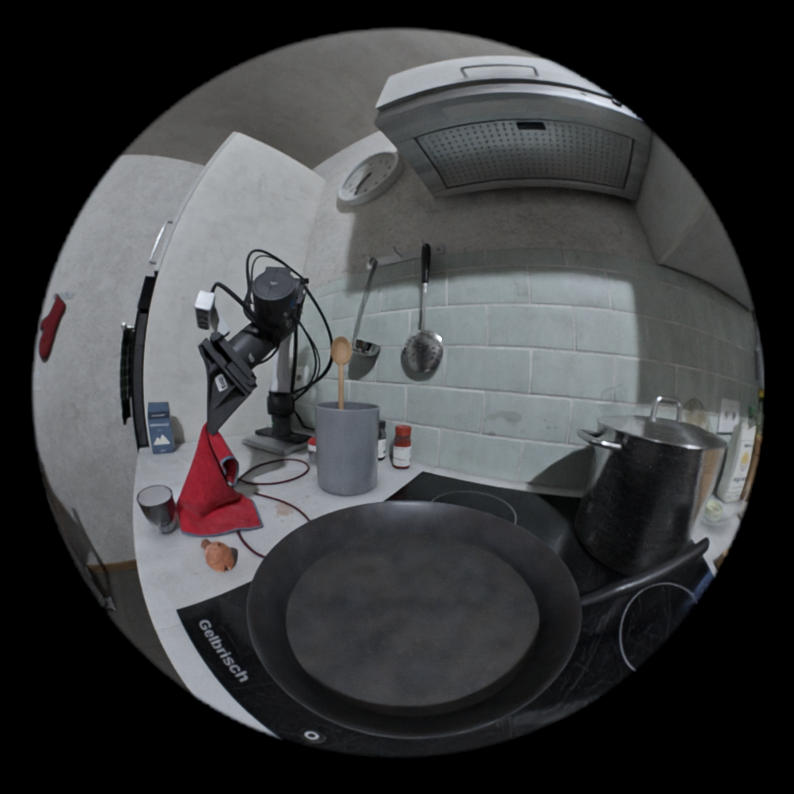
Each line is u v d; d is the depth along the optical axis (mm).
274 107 273
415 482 437
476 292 472
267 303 224
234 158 345
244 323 633
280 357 555
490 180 358
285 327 297
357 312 654
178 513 178
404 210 558
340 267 697
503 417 457
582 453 363
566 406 384
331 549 216
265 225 599
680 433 99
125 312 443
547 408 406
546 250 373
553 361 395
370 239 628
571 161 189
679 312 192
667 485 93
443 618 127
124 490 434
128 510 423
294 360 558
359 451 375
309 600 136
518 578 164
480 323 474
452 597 153
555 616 87
